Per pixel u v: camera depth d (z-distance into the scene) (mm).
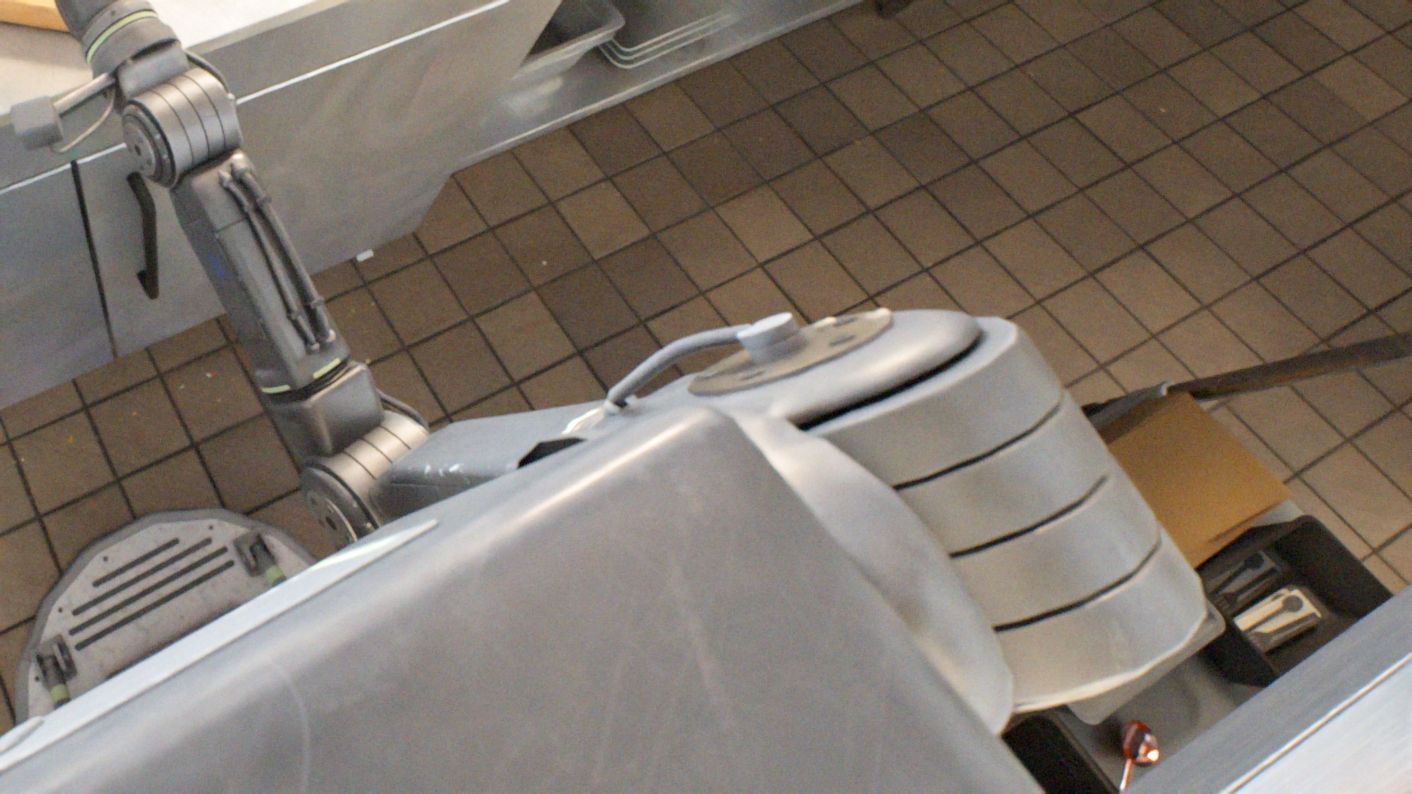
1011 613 178
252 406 1433
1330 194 1630
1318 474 1397
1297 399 1452
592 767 132
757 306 1519
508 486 187
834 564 146
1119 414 1303
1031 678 178
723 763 133
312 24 693
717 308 1517
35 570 1319
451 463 381
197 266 1077
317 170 971
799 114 1700
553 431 329
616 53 1436
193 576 1080
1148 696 1135
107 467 1388
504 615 142
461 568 146
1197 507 1189
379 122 928
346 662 139
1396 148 1678
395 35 770
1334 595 1171
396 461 446
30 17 575
